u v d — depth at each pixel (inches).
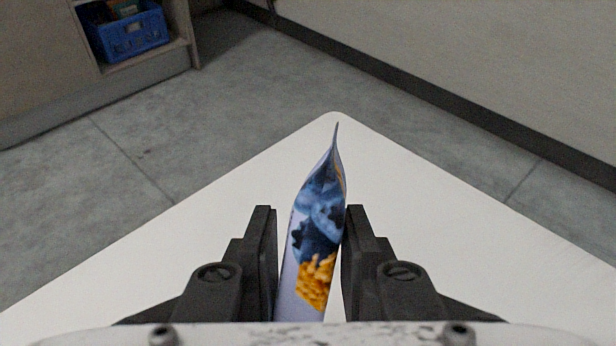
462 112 67.91
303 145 19.51
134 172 59.47
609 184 56.33
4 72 56.16
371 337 2.41
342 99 72.81
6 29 53.79
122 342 2.39
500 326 2.55
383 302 3.37
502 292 13.96
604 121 52.80
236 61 82.48
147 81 75.07
